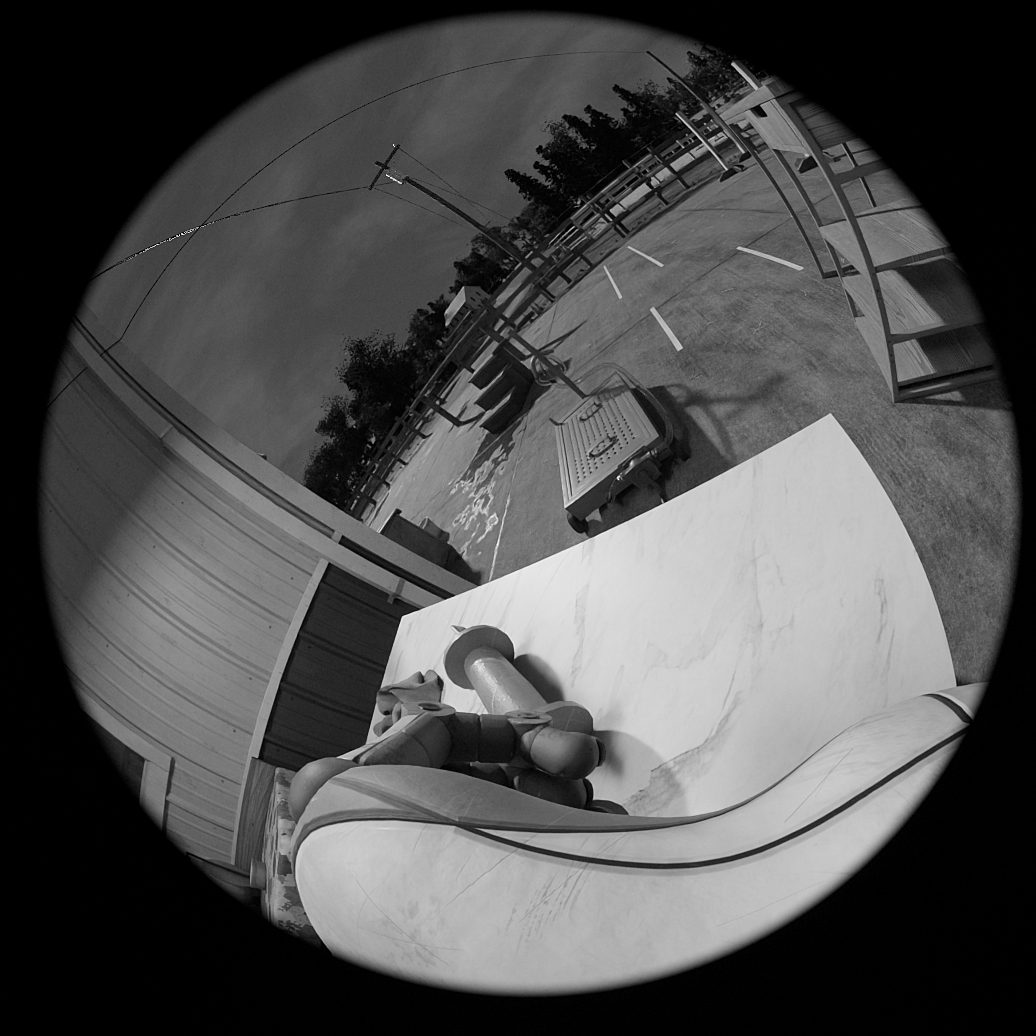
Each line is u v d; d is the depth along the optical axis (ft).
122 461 1.945
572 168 86.559
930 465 1.338
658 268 9.149
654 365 6.068
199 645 2.227
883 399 1.936
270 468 3.750
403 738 0.174
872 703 0.237
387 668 1.817
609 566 0.909
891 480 1.700
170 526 2.409
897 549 0.312
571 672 0.790
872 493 0.392
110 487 1.737
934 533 1.182
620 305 9.843
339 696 3.246
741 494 0.672
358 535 4.419
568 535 5.405
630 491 4.765
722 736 0.417
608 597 0.847
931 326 0.969
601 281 14.401
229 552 2.978
